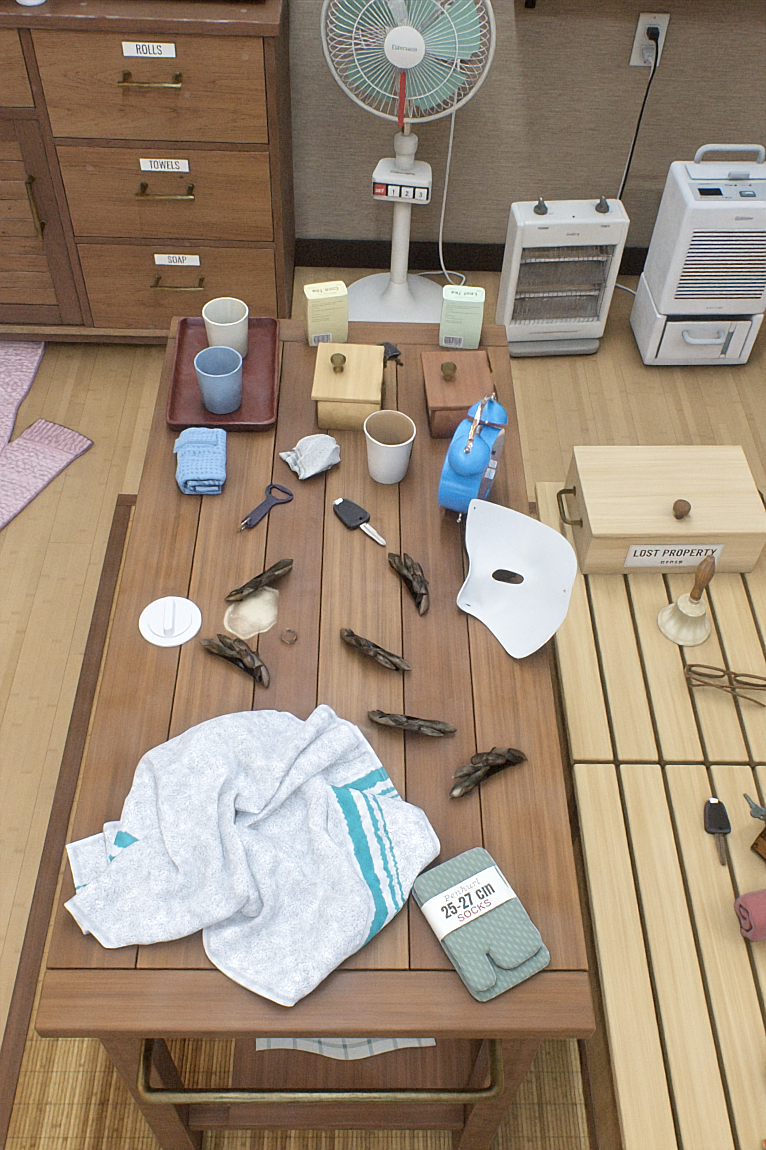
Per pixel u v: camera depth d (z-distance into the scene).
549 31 2.466
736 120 2.636
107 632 2.125
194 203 2.316
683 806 1.448
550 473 2.460
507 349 1.588
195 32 2.025
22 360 2.630
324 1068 1.434
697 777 1.478
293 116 2.618
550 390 2.647
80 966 0.987
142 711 1.165
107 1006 0.965
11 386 2.567
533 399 2.623
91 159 2.235
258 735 1.111
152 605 1.253
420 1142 1.561
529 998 0.983
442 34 2.174
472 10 2.133
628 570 1.702
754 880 1.384
